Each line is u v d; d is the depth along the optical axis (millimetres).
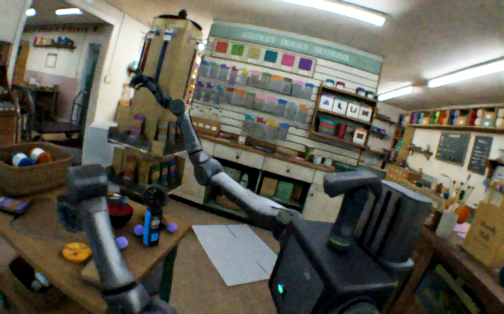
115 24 2972
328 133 2605
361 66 2608
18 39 1605
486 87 1995
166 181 1310
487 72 1672
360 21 1923
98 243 380
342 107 2566
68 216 533
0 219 493
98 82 3079
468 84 2202
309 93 2684
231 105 2924
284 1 1986
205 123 2718
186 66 1244
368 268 523
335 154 2771
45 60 4895
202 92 2970
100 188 419
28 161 699
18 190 645
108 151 1635
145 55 1100
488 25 1048
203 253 1911
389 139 5364
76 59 4682
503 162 1858
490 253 578
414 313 767
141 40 3697
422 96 3578
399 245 541
